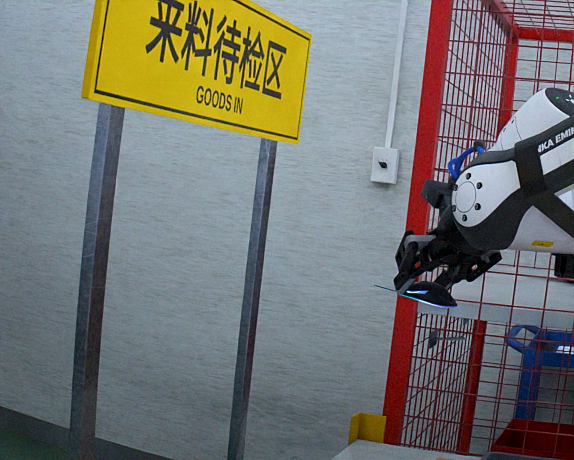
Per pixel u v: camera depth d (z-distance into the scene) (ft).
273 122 2.934
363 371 10.679
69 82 12.297
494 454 3.723
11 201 12.192
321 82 11.472
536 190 2.961
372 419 4.183
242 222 11.371
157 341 11.333
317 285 11.009
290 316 11.010
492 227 3.075
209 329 11.208
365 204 11.065
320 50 11.551
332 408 10.671
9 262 12.035
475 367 7.327
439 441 10.304
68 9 12.508
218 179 11.546
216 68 2.514
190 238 11.488
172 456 10.992
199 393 11.077
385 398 4.677
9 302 11.927
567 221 3.104
